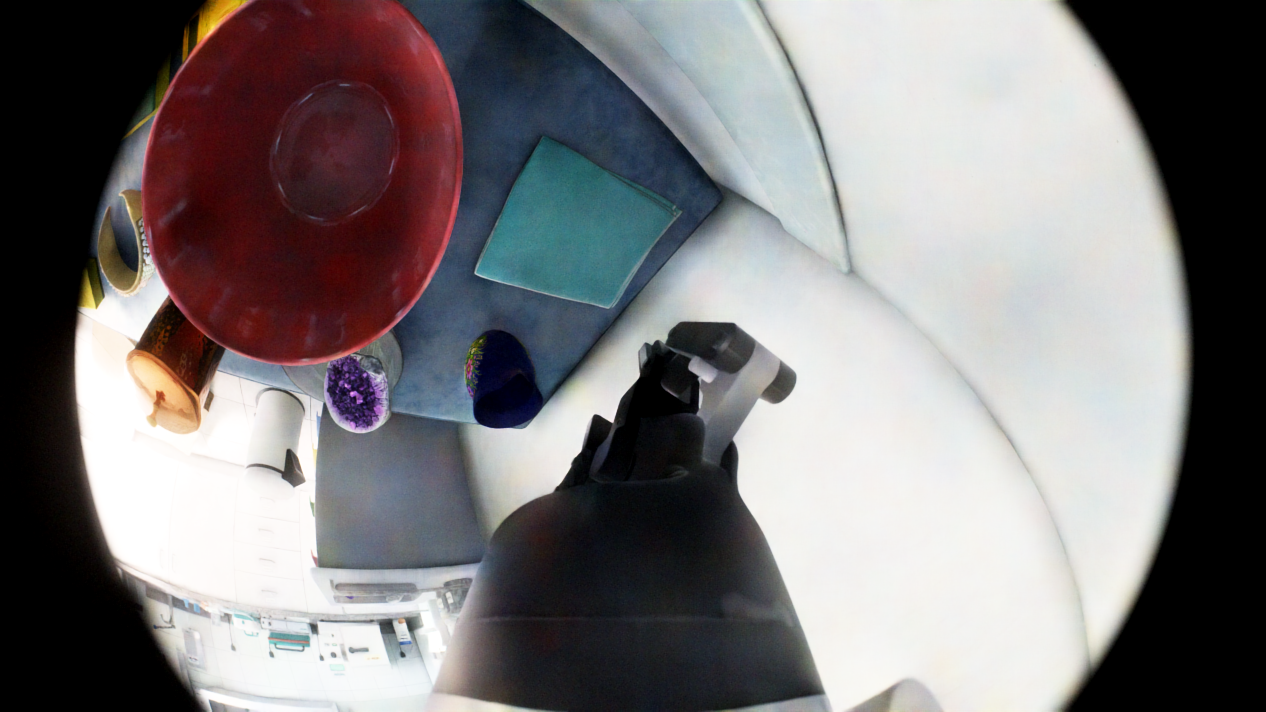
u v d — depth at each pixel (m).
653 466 0.077
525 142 0.276
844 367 0.332
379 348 0.308
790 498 0.337
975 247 0.110
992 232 0.088
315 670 0.535
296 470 0.708
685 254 0.526
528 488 0.664
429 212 0.206
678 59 0.181
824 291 0.365
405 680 0.949
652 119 0.321
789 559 0.314
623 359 0.563
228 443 0.699
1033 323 0.087
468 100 0.215
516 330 0.459
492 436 0.816
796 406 0.362
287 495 0.691
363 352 0.291
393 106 0.173
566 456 0.604
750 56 0.126
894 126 0.102
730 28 0.110
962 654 0.113
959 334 0.191
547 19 0.187
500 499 0.735
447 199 0.178
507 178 0.297
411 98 0.163
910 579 0.210
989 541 0.157
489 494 0.776
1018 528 0.134
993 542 0.153
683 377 0.133
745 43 0.117
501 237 0.335
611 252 0.432
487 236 0.335
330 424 0.582
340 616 0.784
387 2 0.055
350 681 0.664
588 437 0.168
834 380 0.337
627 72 0.296
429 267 0.194
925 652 0.151
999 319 0.122
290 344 0.166
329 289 0.207
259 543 0.655
